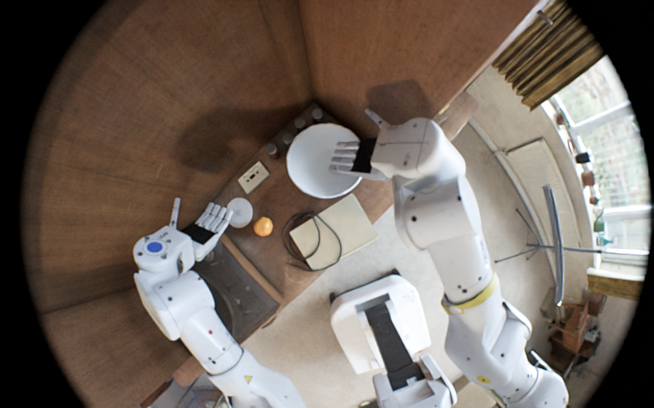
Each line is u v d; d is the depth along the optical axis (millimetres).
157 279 206
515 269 1344
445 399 301
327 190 594
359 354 954
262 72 351
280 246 617
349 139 581
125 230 306
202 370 593
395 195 254
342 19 219
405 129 233
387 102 355
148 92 171
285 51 337
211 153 442
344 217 546
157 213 398
